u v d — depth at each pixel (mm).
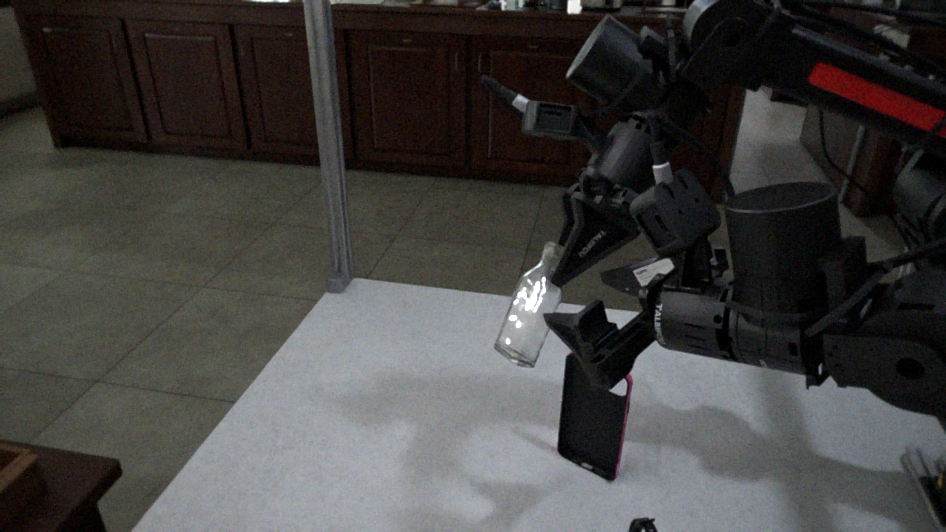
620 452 756
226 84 3615
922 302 350
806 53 519
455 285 2640
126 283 2622
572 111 557
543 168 3483
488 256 2861
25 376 2105
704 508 749
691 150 3288
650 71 546
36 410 1966
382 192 3479
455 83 3366
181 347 2251
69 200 3337
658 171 435
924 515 744
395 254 2867
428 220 3178
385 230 3075
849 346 364
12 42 4610
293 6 3341
